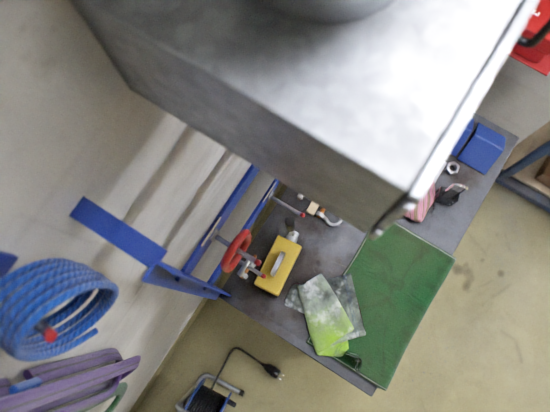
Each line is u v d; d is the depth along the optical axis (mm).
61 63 485
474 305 2131
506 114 1634
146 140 749
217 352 2108
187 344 2116
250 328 2125
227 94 429
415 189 390
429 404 2056
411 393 2066
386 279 1306
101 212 663
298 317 1291
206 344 2115
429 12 417
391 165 392
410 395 2064
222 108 472
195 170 1035
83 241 747
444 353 2095
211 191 1239
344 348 1267
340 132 397
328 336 1256
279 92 405
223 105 462
